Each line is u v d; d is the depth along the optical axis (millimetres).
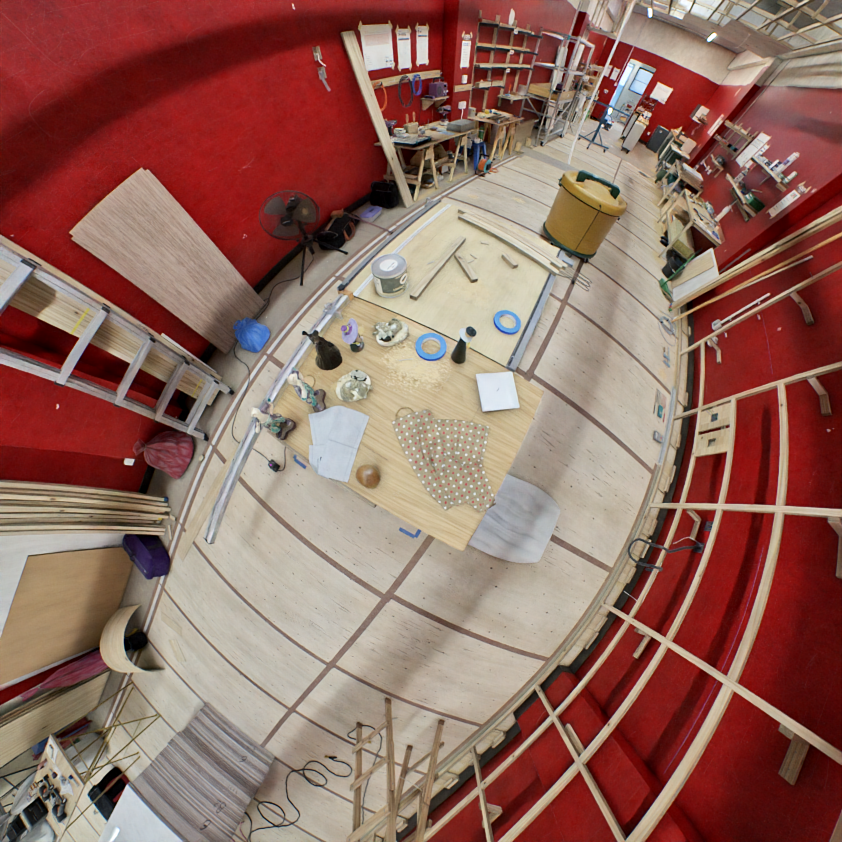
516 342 1092
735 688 346
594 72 3252
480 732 1177
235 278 1509
